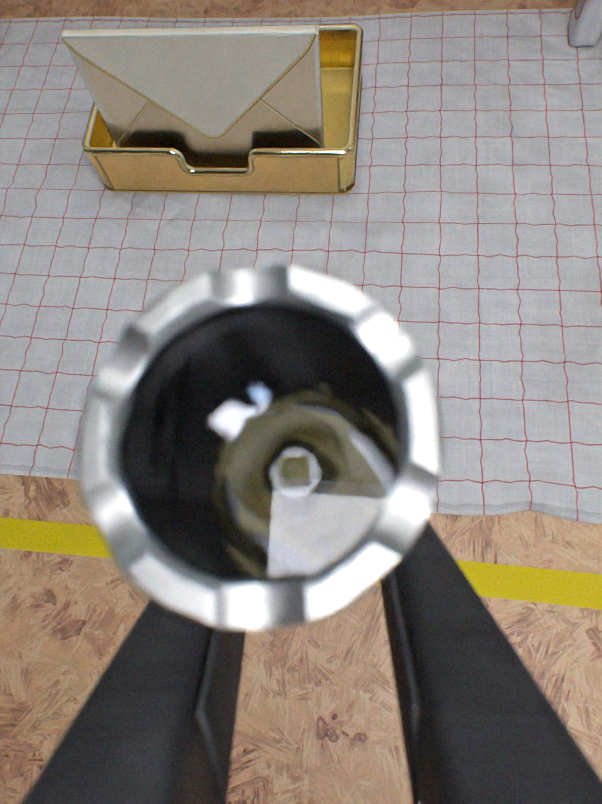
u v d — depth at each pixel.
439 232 0.595
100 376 0.054
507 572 0.473
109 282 0.615
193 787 0.074
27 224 0.654
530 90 0.653
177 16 0.758
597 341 0.537
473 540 0.484
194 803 0.074
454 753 0.069
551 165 0.614
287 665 0.464
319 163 0.586
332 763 0.437
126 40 0.496
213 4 0.759
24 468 0.547
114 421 0.053
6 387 0.581
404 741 0.090
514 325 0.551
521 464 0.502
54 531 0.523
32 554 0.517
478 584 0.471
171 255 0.620
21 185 0.675
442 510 0.495
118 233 0.638
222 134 0.583
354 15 0.726
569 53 0.667
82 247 0.636
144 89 0.542
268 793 0.434
